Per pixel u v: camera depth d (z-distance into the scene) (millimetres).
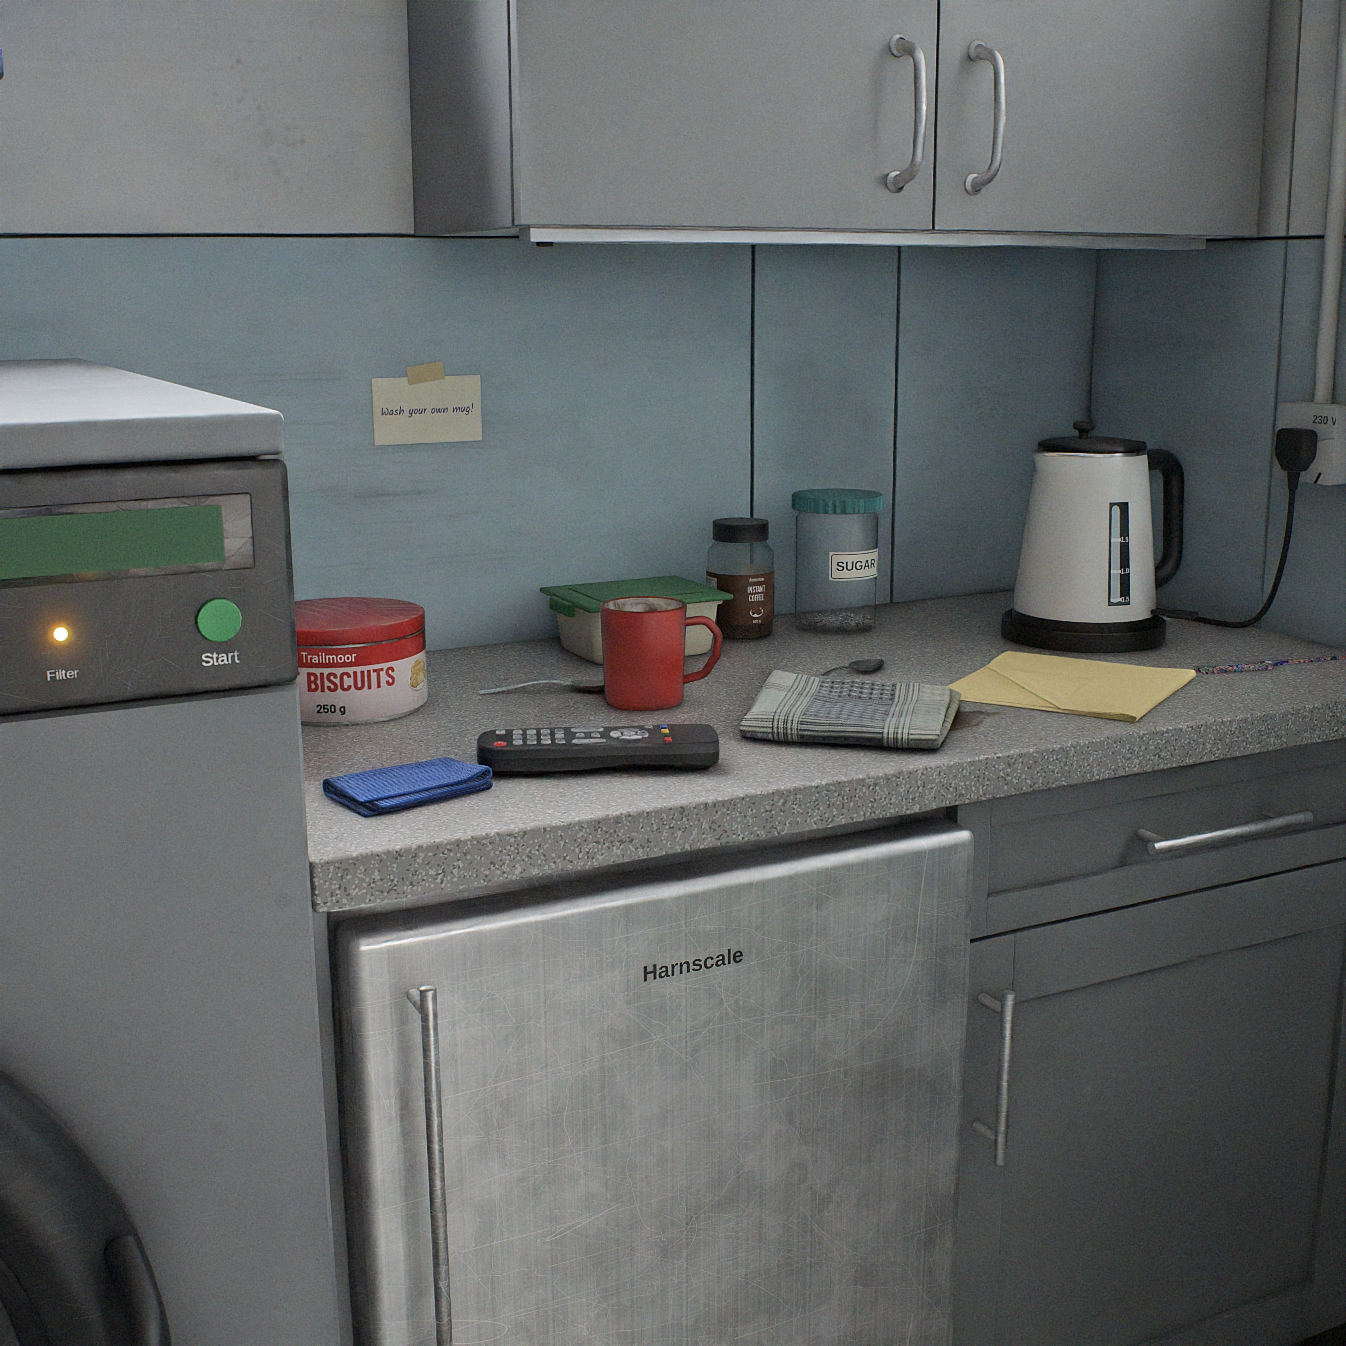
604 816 1259
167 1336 800
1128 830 1568
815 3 1548
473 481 1813
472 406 1793
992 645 1838
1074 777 1460
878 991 1410
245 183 1643
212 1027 872
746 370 1934
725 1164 1376
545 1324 1328
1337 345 1794
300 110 1652
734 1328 1416
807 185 1583
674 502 1927
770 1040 1370
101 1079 850
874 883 1385
